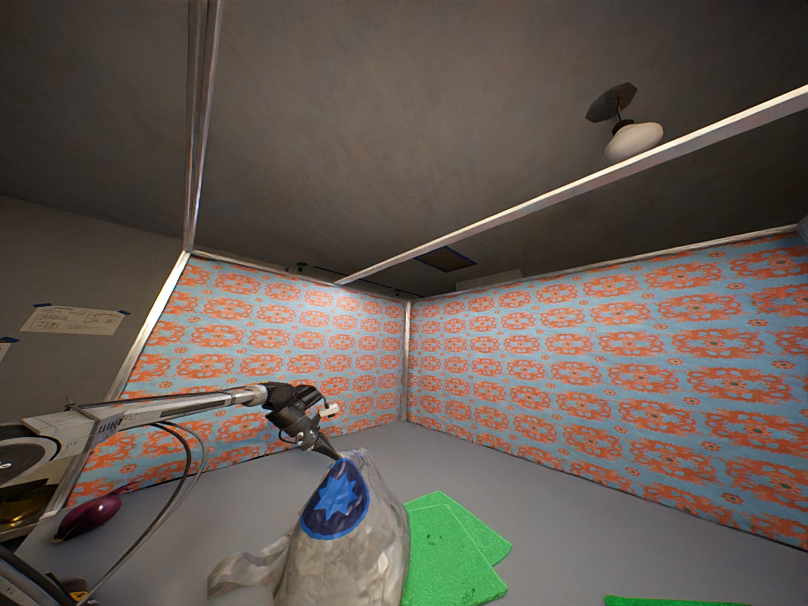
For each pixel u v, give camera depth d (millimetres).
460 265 1867
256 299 843
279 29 514
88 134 781
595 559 390
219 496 533
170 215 1255
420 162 867
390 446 832
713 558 397
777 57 543
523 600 323
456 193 1032
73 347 1145
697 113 672
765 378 497
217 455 662
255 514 478
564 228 1300
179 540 410
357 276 957
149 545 398
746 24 491
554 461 700
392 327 1287
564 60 557
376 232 1389
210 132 764
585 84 606
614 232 1331
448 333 1145
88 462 517
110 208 1203
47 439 200
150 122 734
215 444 667
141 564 364
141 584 333
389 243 1528
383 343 1215
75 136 790
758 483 470
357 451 511
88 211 1234
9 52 565
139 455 565
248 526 446
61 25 515
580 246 1512
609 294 737
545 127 723
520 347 879
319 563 324
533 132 740
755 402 499
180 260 697
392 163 875
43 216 1180
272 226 1346
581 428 685
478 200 1077
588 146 786
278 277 916
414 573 352
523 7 473
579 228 1297
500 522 470
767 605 323
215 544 403
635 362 647
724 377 538
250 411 741
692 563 386
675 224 1237
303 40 531
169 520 456
